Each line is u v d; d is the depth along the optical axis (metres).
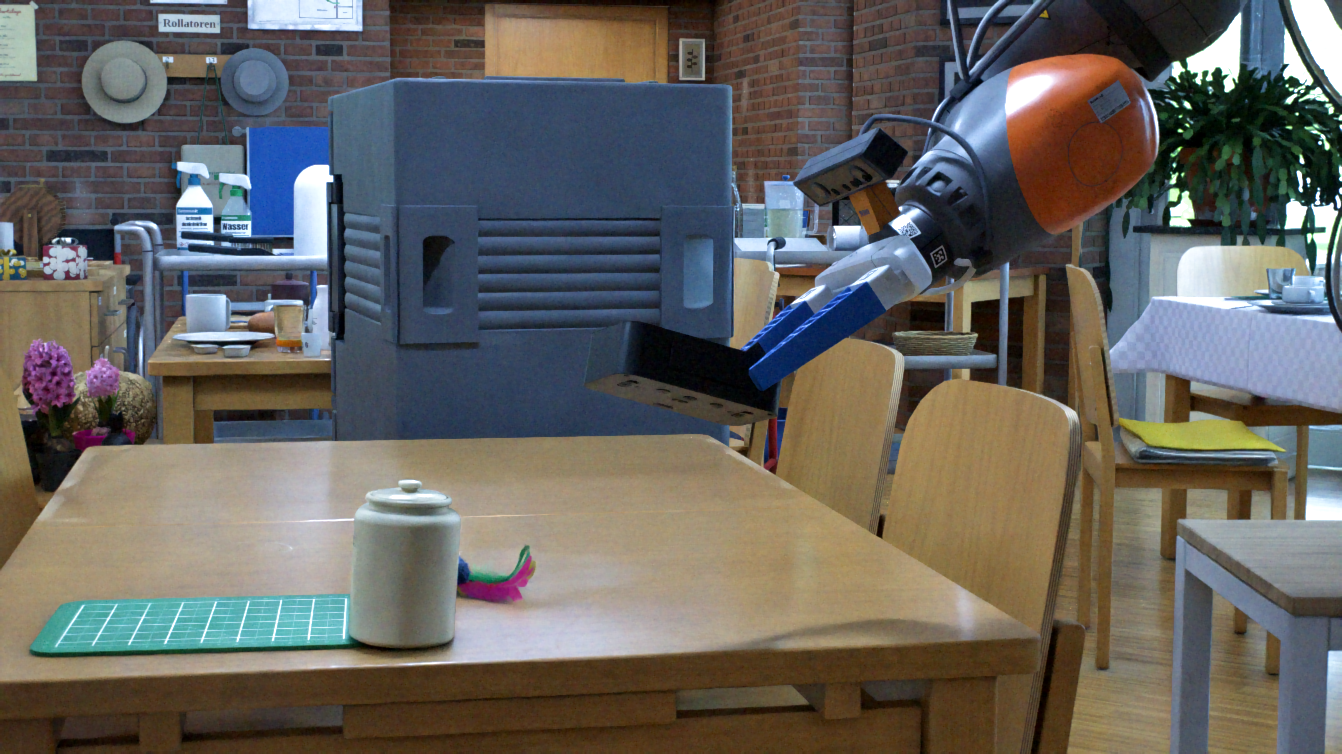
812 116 9.782
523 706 1.416
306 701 1.374
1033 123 1.475
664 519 1.979
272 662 1.387
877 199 1.472
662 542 1.854
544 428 2.734
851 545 1.844
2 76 7.851
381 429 2.809
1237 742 3.831
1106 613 4.377
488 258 2.690
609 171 2.727
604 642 1.453
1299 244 7.178
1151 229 7.104
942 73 7.879
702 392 1.377
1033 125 1.475
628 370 1.355
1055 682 1.613
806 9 9.723
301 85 8.077
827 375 2.456
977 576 1.851
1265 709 4.072
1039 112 1.478
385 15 8.115
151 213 8.013
